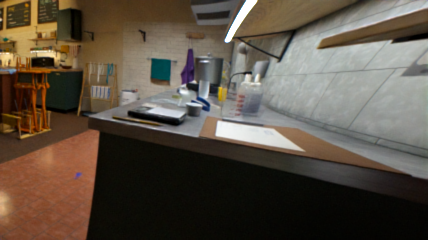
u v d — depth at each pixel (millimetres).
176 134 522
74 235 1335
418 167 361
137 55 4130
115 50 4429
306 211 378
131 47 4183
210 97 1273
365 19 604
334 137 488
